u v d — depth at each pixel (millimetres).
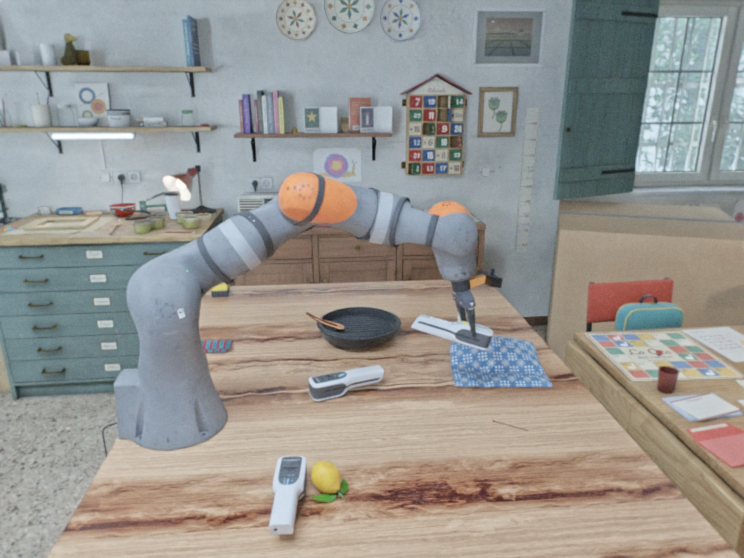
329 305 2346
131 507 1202
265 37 3297
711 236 2756
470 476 1297
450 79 3481
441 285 2589
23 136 3322
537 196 3773
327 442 1424
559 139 3388
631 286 2347
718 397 1621
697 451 1413
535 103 3582
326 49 3353
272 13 3263
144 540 1113
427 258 3338
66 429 2813
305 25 3295
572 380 1731
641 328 2213
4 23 3136
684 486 1425
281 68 3358
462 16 3378
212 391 1473
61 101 3286
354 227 1424
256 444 1416
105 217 3287
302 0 3238
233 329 2108
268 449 1396
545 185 3755
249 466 1333
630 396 1692
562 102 3327
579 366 1977
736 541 1253
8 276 2872
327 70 3389
